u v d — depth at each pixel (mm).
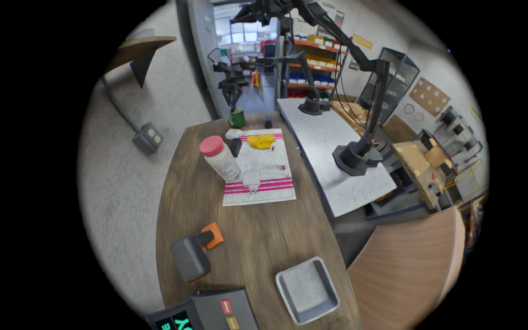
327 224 329
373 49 1080
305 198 377
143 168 261
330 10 581
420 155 716
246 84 361
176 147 487
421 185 511
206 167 423
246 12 121
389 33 675
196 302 131
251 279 230
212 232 273
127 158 188
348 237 1057
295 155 485
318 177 432
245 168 429
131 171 203
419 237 428
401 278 313
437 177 574
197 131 559
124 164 174
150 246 203
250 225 317
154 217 270
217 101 904
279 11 125
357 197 390
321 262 232
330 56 1284
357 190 407
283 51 1133
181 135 539
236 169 356
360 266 717
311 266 257
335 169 459
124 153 174
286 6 113
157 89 298
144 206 237
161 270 182
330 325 141
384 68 154
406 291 209
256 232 307
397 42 780
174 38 149
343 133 620
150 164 299
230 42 6704
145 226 216
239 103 2650
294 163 460
